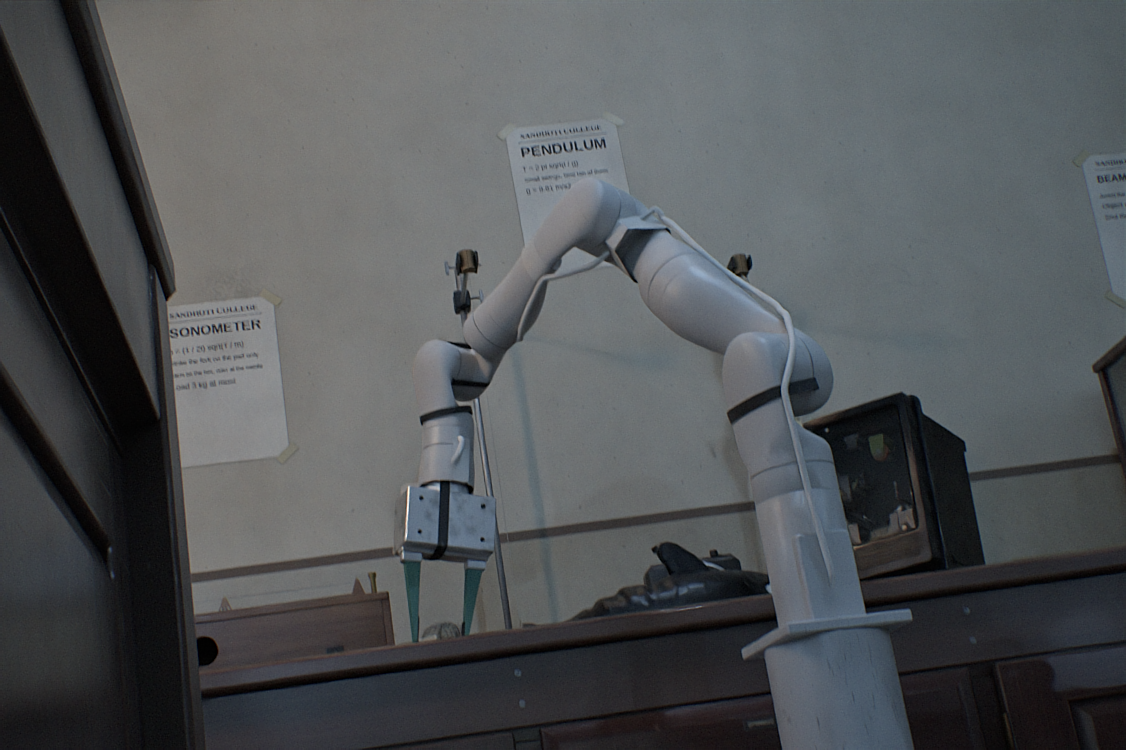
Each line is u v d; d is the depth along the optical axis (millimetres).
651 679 2194
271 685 2141
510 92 3327
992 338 3241
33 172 608
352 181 3241
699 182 3297
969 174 3349
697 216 3274
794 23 3426
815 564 1841
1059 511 3142
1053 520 3135
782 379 1906
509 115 3311
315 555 3007
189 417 3068
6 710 507
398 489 3057
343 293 3167
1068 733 2200
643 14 3405
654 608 2439
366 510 3040
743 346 1929
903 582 2242
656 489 3094
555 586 3023
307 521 3025
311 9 3351
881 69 3408
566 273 2268
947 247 3295
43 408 645
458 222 3231
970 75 3420
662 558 2514
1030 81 3426
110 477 815
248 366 3107
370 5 3364
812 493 1858
